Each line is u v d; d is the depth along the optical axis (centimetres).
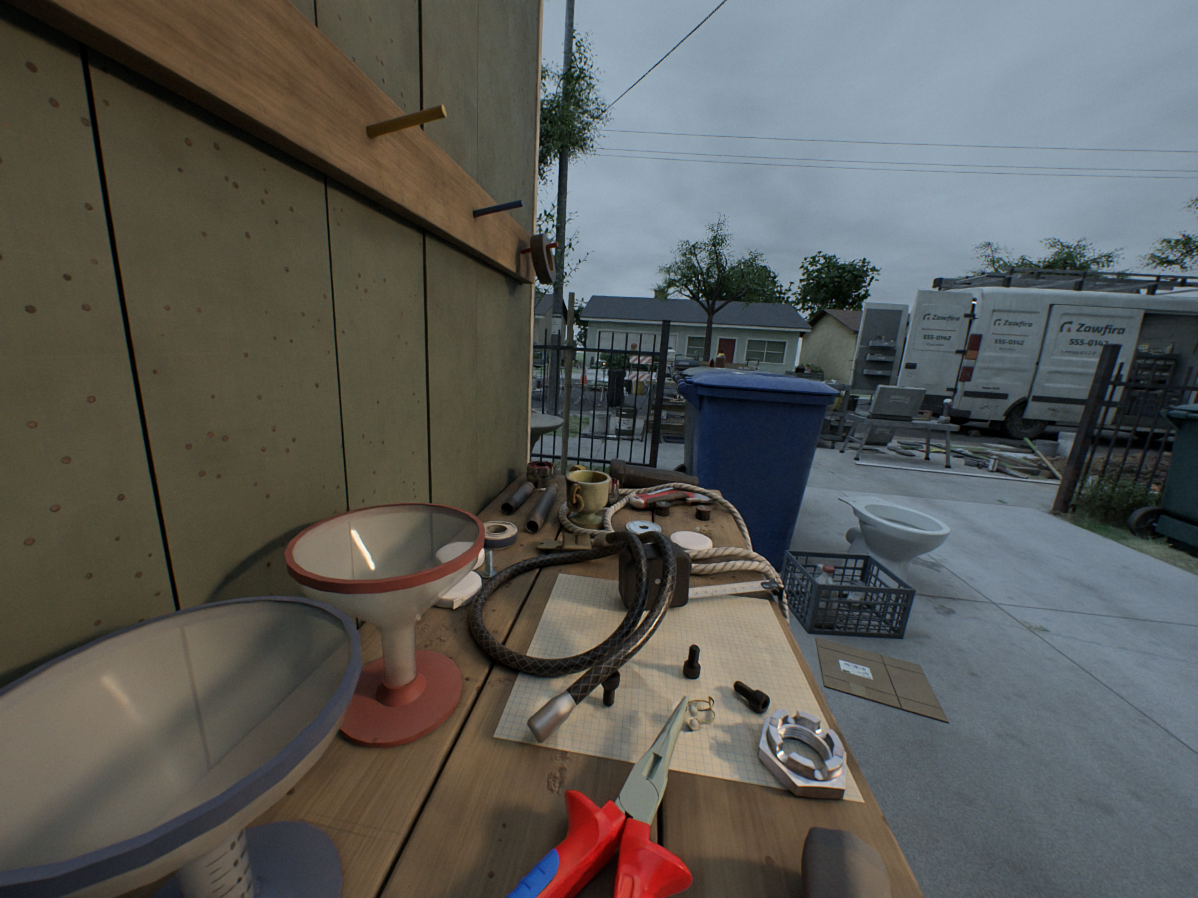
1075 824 102.8
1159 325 736.7
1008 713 136.9
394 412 38.2
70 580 16.6
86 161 15.9
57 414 15.8
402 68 34.6
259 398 24.5
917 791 110.0
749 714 28.5
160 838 9.7
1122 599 212.2
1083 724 133.5
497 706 28.1
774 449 202.2
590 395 1032.1
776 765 24.2
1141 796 110.3
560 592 41.7
